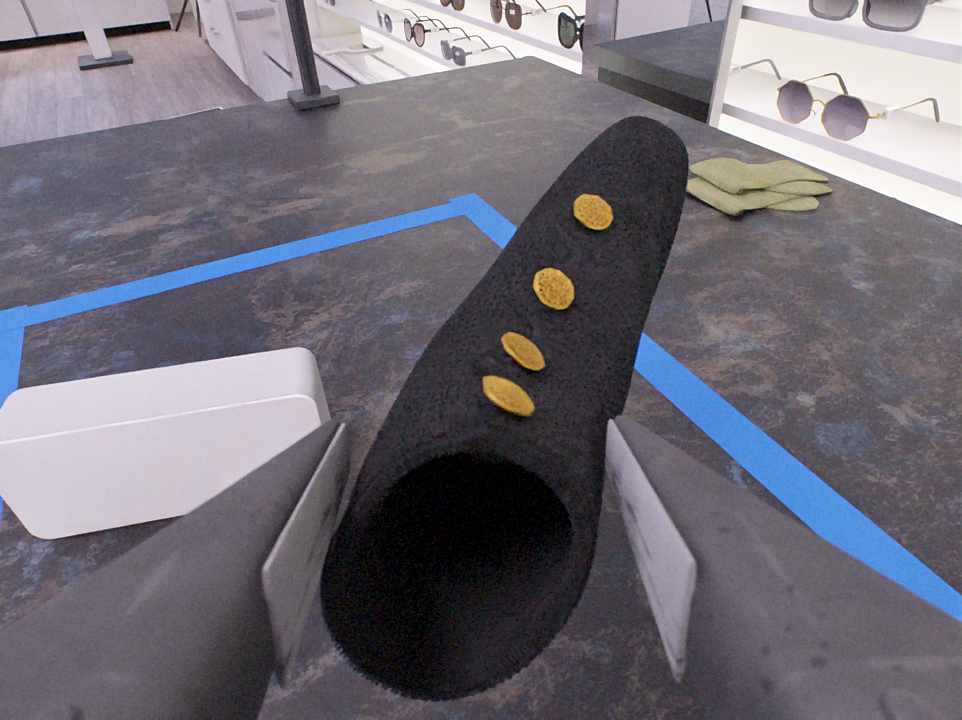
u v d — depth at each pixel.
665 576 0.096
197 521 0.096
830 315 0.448
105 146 0.777
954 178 0.661
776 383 0.394
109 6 5.109
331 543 0.123
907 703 0.061
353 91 0.925
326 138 0.772
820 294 0.469
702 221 0.566
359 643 0.131
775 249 0.523
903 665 0.066
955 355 0.409
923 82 0.799
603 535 0.311
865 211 0.570
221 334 0.457
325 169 0.694
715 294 0.474
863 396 0.382
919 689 0.063
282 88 2.888
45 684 0.064
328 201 0.629
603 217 0.170
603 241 0.171
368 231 0.574
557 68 0.982
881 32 0.675
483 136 0.758
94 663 0.067
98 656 0.068
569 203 0.184
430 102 0.870
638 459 0.119
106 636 0.071
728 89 0.928
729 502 0.099
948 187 0.666
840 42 0.873
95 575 0.083
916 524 0.310
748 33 0.994
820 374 0.399
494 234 0.561
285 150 0.745
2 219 0.623
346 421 0.381
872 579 0.080
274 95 3.103
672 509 0.101
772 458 0.346
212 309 0.483
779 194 0.589
